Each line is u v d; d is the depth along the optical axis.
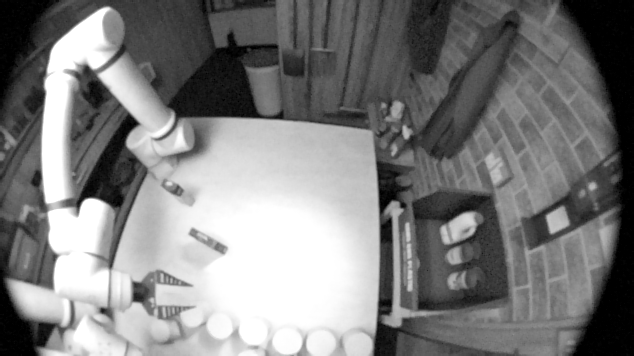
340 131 1.129
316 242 0.817
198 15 2.467
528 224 0.384
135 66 0.441
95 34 0.234
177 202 0.887
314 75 1.722
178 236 0.802
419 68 1.148
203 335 0.599
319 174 0.981
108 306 0.255
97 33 0.235
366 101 1.902
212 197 0.907
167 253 0.758
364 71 1.607
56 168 0.254
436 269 0.717
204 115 2.321
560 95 0.253
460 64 0.811
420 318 0.967
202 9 2.495
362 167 1.008
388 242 1.155
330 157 1.034
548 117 0.324
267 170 0.987
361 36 1.321
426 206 0.729
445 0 0.692
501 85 0.540
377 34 1.277
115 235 1.281
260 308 0.677
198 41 2.760
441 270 0.713
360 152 1.056
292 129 1.128
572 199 0.196
